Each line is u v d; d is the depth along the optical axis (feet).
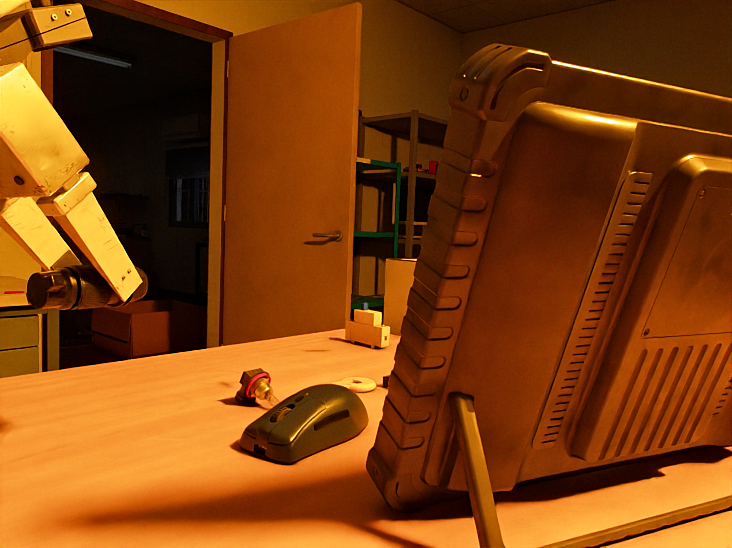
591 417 1.277
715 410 1.543
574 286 1.074
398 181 12.491
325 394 1.656
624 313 1.196
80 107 29.746
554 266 1.046
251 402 2.004
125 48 19.082
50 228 1.459
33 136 1.148
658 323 1.215
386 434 1.218
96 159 31.561
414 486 1.232
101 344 15.427
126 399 1.982
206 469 1.448
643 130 1.030
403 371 1.162
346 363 2.634
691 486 1.464
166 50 19.120
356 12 8.864
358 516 1.244
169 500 1.281
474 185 0.981
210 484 1.367
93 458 1.487
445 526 1.216
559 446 1.320
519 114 0.960
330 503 1.297
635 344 1.212
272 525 1.192
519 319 1.079
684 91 1.092
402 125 13.668
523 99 0.951
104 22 16.618
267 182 10.272
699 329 1.286
